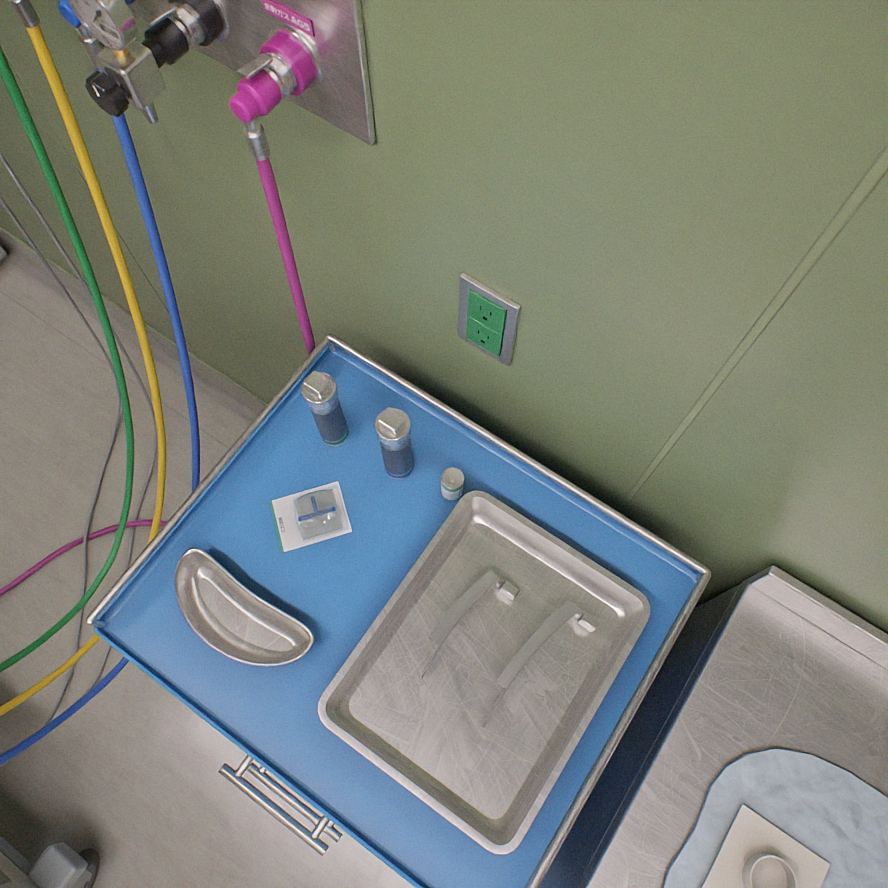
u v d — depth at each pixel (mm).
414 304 875
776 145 433
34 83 1020
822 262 480
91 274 1040
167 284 916
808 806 795
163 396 1929
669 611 835
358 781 771
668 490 872
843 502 682
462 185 639
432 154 629
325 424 845
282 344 1304
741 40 396
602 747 783
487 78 524
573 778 772
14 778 1597
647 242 561
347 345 904
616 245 584
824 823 789
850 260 466
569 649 819
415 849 748
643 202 531
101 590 1745
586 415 843
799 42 379
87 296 1965
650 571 852
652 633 826
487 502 844
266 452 906
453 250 730
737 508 809
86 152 824
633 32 429
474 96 545
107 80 588
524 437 999
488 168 601
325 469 898
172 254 1264
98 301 1079
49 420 1904
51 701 1654
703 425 717
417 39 533
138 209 1182
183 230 1137
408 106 598
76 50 865
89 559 1772
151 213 830
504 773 773
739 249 513
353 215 791
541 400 880
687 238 533
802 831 786
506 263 694
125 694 1659
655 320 631
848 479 649
